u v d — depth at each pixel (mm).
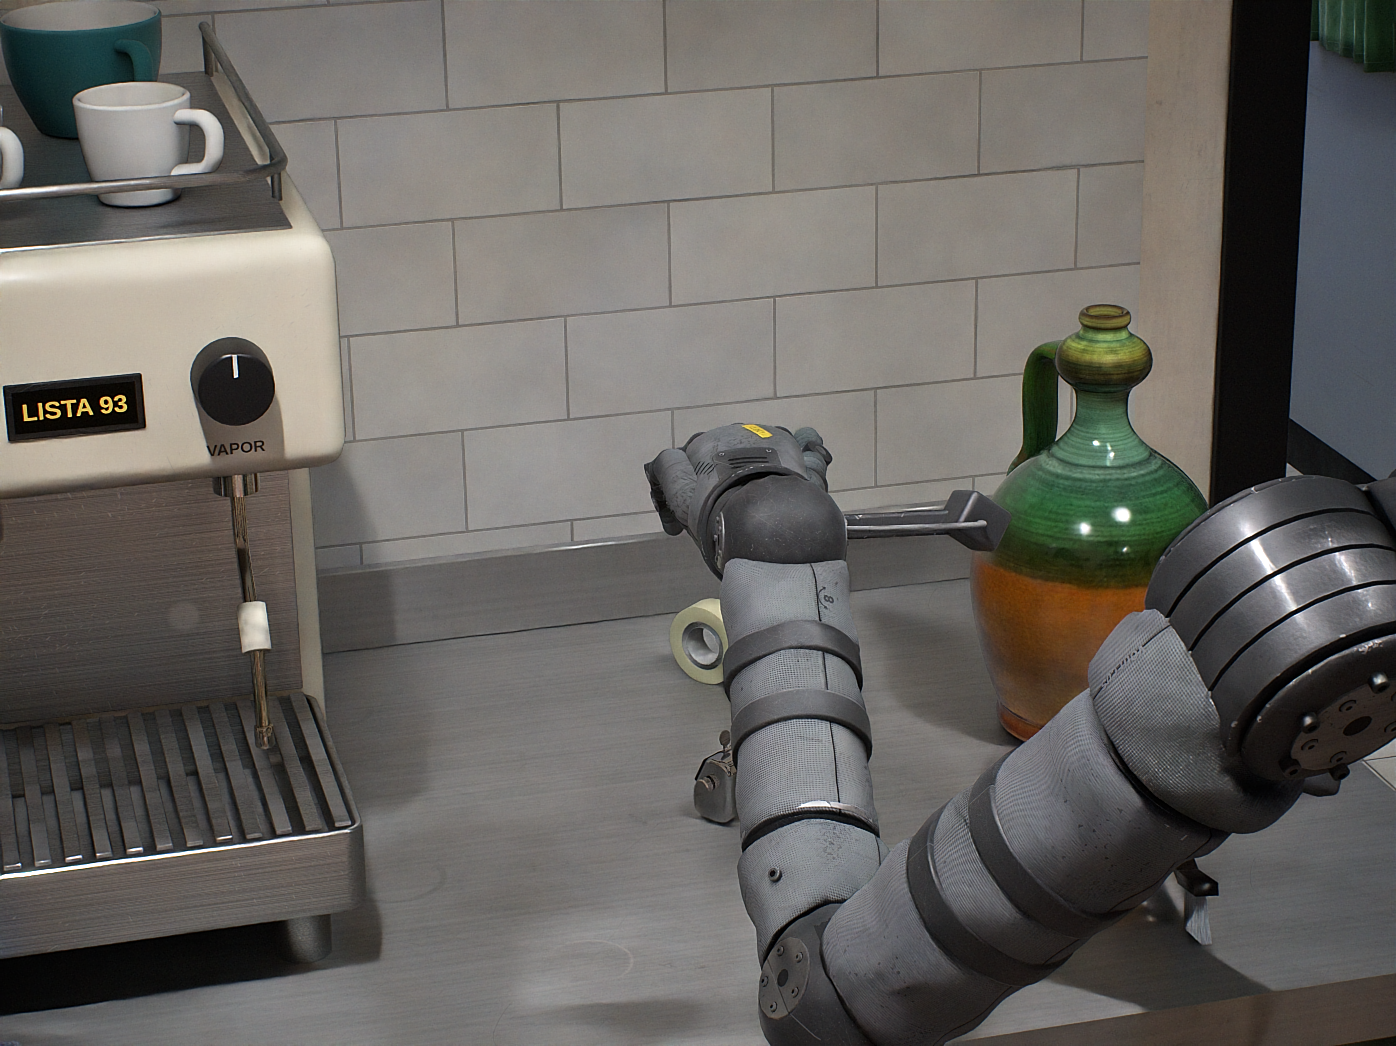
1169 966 1694
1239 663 1080
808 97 2089
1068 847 1150
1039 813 1156
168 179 1553
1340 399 4857
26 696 1777
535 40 2025
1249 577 1086
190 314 1557
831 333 2153
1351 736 1101
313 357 1582
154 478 1584
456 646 2132
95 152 1603
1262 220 2209
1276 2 2153
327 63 1993
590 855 1830
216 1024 1650
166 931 1644
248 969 1706
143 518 1758
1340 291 4816
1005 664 1938
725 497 1477
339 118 2008
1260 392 2257
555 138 2051
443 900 1780
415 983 1689
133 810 1673
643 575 2166
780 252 2122
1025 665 1923
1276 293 2232
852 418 2180
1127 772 1129
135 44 1724
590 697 2047
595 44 2036
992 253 2165
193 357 1565
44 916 1622
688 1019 1648
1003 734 1982
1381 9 4506
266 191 1646
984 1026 1636
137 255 1547
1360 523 1099
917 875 1199
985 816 1174
